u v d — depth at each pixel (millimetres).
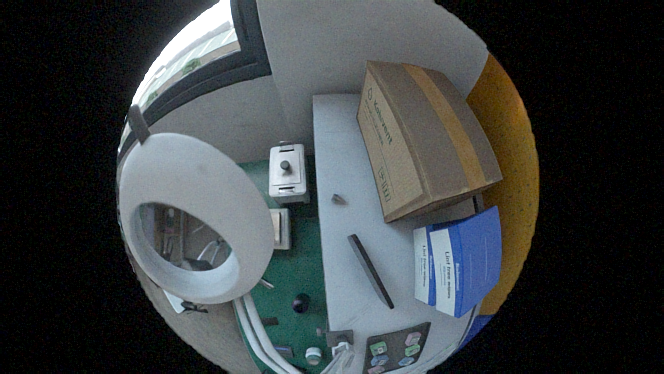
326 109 415
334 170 357
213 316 1064
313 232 643
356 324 250
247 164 743
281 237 574
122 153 394
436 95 220
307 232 643
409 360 179
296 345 467
